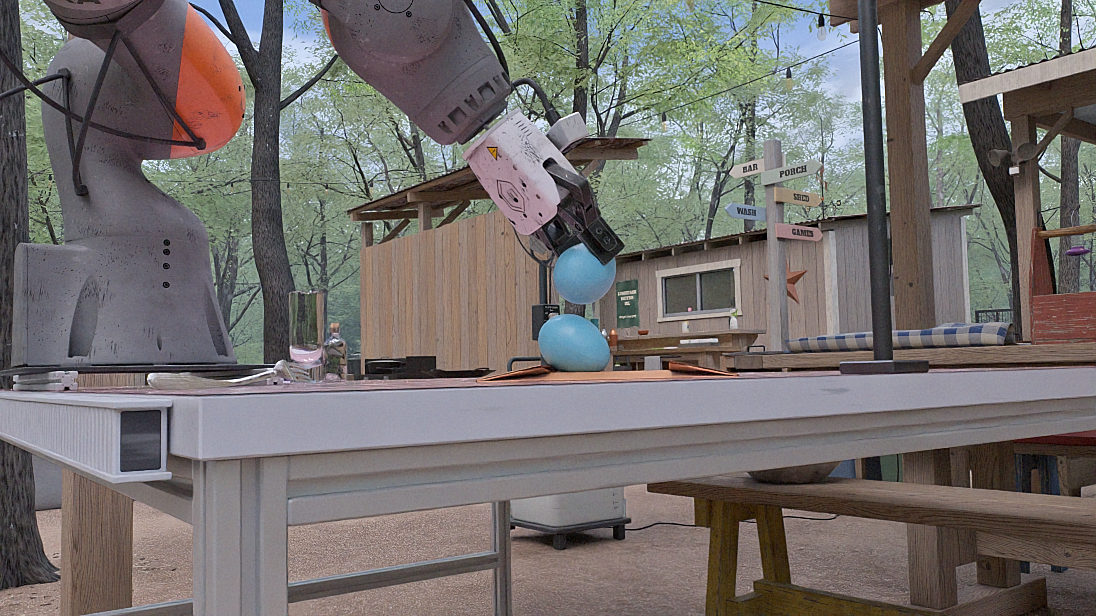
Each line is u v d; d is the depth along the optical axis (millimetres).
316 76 12063
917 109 4583
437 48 830
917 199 4528
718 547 2056
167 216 1133
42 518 4839
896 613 1833
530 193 866
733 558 2076
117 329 1068
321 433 501
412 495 542
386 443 524
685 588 2967
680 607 2730
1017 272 7041
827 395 765
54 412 664
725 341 8205
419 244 8286
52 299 1073
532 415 585
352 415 513
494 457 578
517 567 3347
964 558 2406
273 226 11023
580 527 3703
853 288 10665
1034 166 6184
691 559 3420
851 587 2931
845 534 3860
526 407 583
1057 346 1854
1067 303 1955
